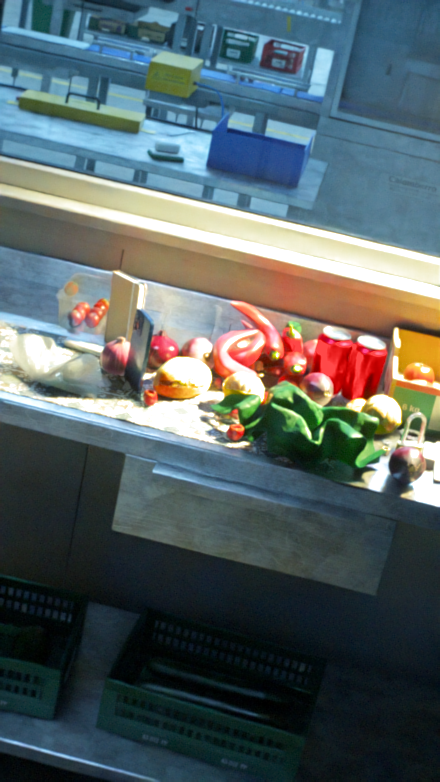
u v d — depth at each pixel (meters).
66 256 2.866
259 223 2.808
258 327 2.638
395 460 2.289
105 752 2.614
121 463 3.011
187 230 2.810
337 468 2.317
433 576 2.995
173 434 2.312
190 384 2.440
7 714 2.661
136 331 2.409
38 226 2.850
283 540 2.330
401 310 2.799
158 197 2.820
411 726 2.897
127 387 2.432
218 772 2.627
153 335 2.550
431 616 3.029
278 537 2.330
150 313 2.846
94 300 2.851
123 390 2.434
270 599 3.072
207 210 2.814
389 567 3.003
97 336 2.663
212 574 3.072
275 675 2.893
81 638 2.934
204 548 2.357
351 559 2.324
